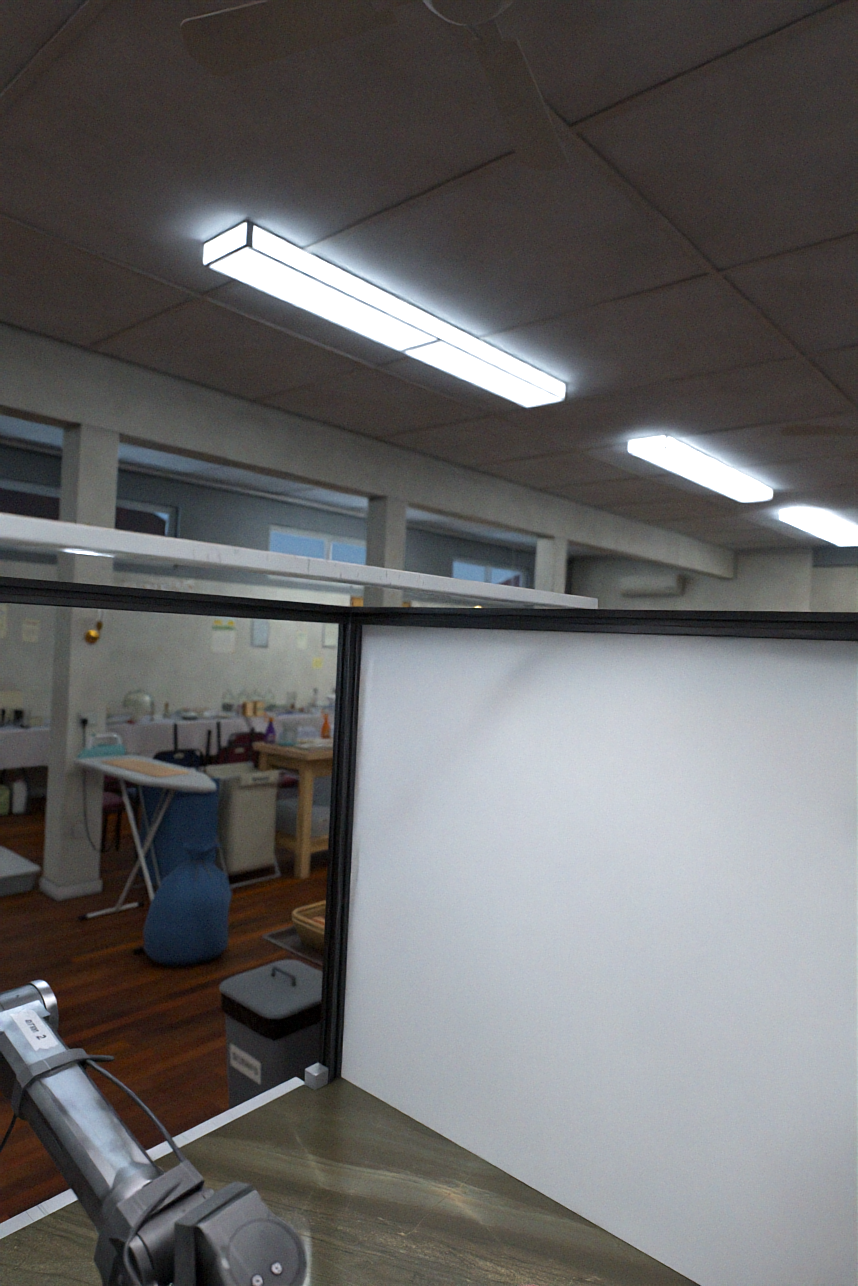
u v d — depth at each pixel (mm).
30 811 6889
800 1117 879
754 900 918
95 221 3224
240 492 9061
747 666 930
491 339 4281
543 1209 1062
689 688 975
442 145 2623
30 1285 902
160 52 2259
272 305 3970
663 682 998
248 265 3332
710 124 2456
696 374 4672
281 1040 2413
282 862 5714
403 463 6789
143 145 2699
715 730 953
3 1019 703
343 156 2708
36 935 4176
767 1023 904
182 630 8574
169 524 8510
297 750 5404
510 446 6585
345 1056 1352
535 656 1123
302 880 5319
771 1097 899
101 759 4563
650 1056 995
